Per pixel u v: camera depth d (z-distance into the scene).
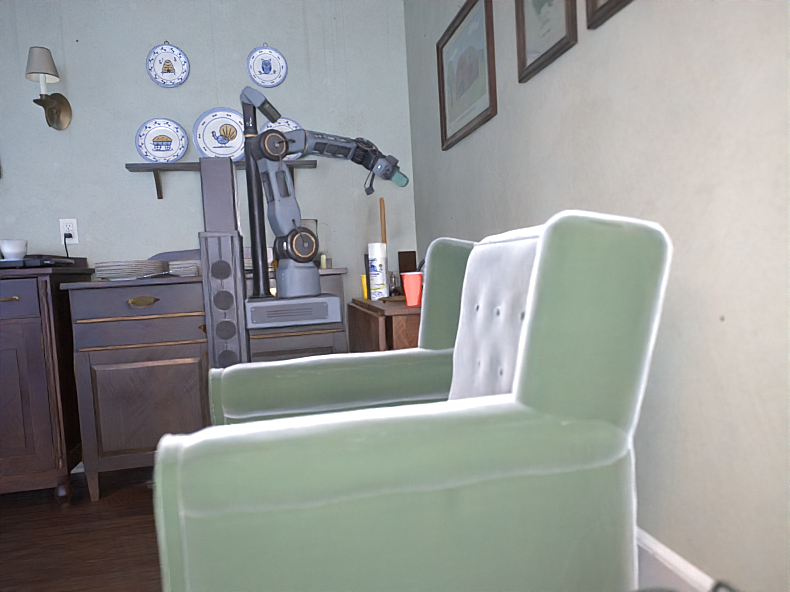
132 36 2.646
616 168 1.202
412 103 2.841
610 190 1.229
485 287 1.342
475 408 0.908
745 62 0.863
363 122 2.873
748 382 0.898
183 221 2.732
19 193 2.589
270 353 2.388
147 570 1.732
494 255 1.321
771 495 0.870
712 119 0.934
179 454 0.810
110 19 2.624
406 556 0.848
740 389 0.915
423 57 2.591
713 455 0.983
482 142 1.946
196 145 2.683
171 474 0.789
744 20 0.859
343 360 1.474
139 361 2.282
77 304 2.227
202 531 0.790
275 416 1.438
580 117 1.327
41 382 2.174
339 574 0.829
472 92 1.991
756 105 0.848
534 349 0.900
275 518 0.808
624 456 0.916
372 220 2.908
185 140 2.684
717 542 0.988
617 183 1.203
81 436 2.255
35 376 2.169
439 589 0.861
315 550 0.821
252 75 2.742
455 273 1.557
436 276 1.550
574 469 0.895
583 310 0.877
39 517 2.171
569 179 1.395
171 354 2.304
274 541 0.809
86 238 2.653
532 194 1.599
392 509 0.840
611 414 0.903
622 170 1.182
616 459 0.910
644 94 1.097
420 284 1.747
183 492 0.784
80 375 2.242
